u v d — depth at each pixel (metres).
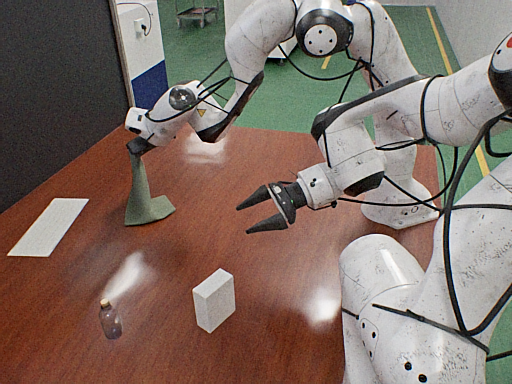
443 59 5.343
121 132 1.814
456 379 0.418
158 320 0.959
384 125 1.142
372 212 1.246
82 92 1.604
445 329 0.433
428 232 1.200
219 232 1.222
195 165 1.556
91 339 0.920
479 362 0.434
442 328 0.434
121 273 1.090
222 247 1.166
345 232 1.208
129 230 1.240
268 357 0.872
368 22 0.915
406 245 1.155
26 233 1.237
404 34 6.488
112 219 1.287
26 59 1.333
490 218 0.436
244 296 1.014
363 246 0.577
